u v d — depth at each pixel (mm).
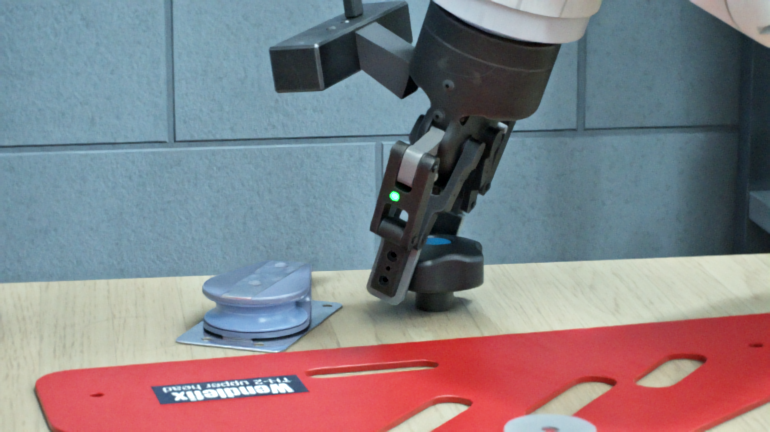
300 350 1157
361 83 2114
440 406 1067
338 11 2094
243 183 2120
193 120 2098
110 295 1262
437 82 1157
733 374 1103
